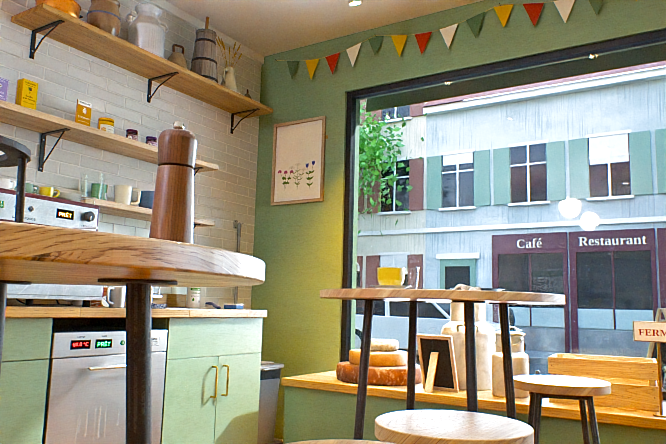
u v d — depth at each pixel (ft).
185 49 12.674
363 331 5.742
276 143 14.194
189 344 9.695
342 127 13.262
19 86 9.202
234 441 10.463
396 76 12.682
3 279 2.643
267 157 14.326
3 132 9.318
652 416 7.848
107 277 2.093
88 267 1.479
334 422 10.315
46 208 8.032
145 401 2.204
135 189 10.723
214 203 13.172
